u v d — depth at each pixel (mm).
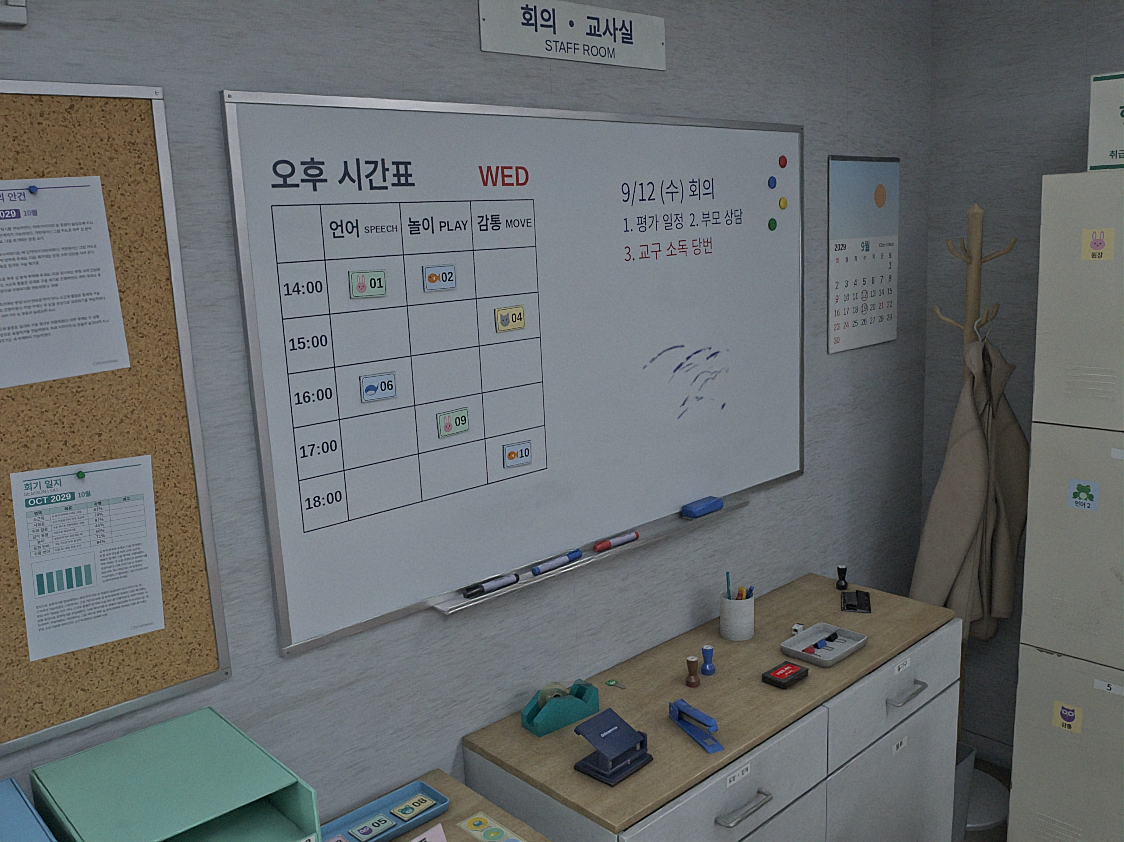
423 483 1750
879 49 2634
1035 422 2305
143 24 1345
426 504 1759
